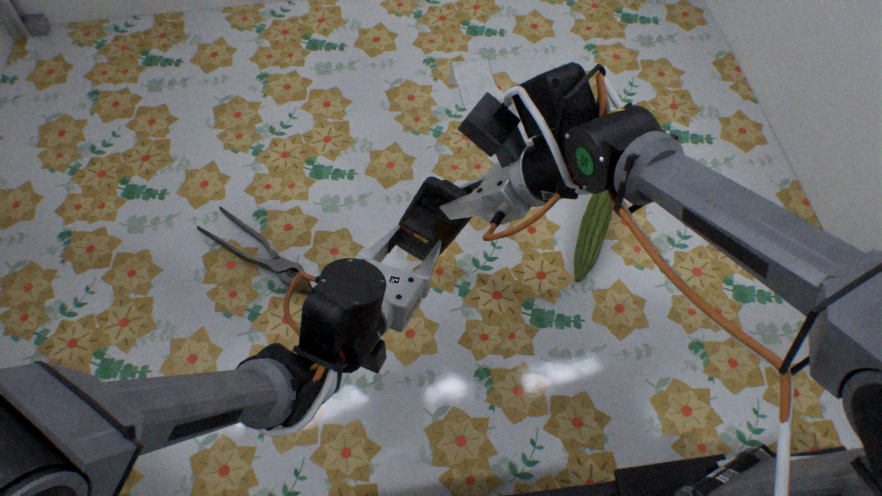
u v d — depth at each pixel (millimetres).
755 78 1030
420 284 659
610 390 788
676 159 452
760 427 764
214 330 827
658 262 435
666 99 1033
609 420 769
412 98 1032
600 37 1106
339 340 548
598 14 1136
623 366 803
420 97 1033
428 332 826
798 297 359
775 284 372
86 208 923
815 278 345
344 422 767
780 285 369
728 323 383
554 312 841
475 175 954
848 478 380
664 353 812
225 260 880
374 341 610
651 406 777
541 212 553
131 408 353
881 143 777
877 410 312
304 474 736
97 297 850
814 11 869
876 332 310
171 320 834
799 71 917
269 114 1014
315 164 964
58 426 309
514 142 596
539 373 799
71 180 949
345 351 590
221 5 1140
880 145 779
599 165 480
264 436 758
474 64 1055
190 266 875
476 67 1054
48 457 292
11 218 914
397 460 745
